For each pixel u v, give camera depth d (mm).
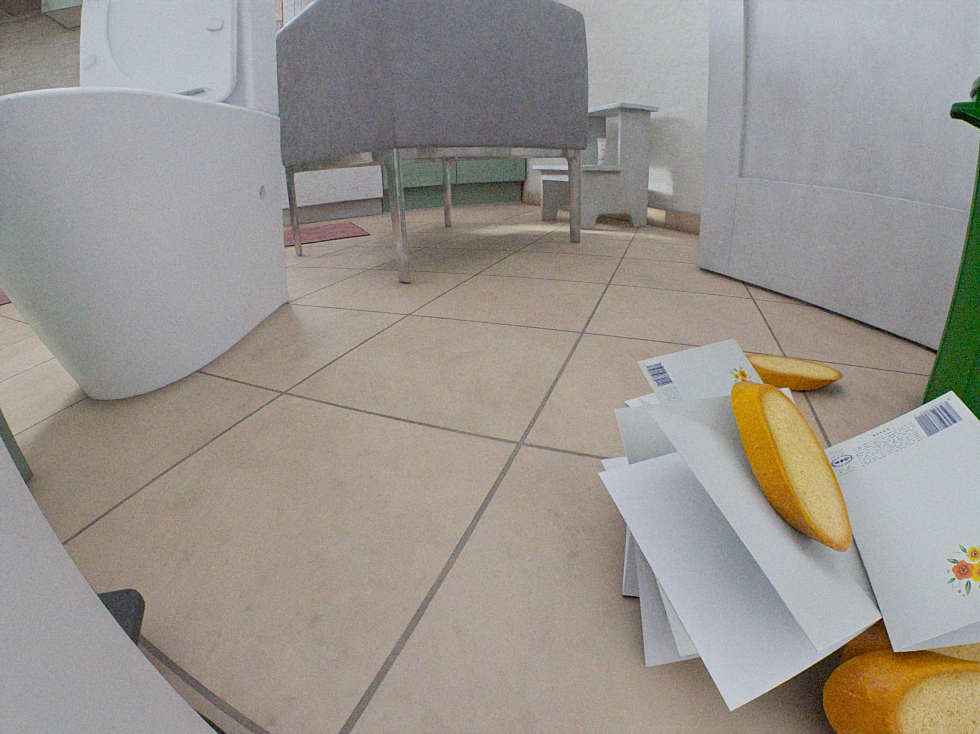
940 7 425
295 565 285
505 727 187
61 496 325
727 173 926
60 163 323
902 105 541
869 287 672
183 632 224
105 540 285
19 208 315
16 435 414
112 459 387
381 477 380
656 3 1501
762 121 815
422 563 292
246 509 336
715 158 947
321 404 500
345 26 835
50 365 626
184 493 348
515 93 1019
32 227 333
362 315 797
